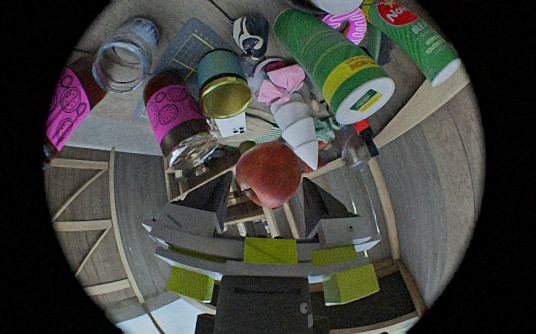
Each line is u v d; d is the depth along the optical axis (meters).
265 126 0.420
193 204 0.096
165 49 0.127
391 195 0.661
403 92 0.252
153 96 0.135
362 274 0.053
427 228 0.266
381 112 0.457
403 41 0.083
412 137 0.297
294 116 0.310
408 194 0.423
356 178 0.891
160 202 1.599
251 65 0.217
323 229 0.086
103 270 0.535
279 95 0.263
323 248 0.082
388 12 0.071
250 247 0.064
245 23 0.109
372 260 0.729
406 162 0.387
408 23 0.057
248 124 0.368
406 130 0.299
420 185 0.309
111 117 0.167
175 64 0.156
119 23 0.053
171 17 0.089
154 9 0.067
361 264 0.061
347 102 0.094
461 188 0.105
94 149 0.931
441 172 0.182
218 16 0.114
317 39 0.096
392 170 0.558
